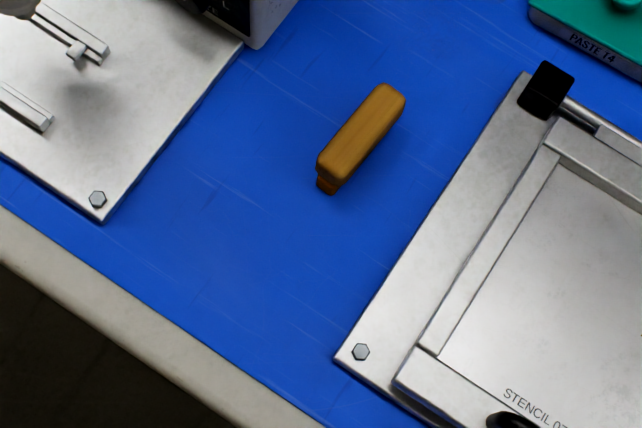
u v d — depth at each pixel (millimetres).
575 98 593
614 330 527
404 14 602
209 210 550
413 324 529
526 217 544
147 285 533
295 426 518
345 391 524
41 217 541
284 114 573
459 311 511
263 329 531
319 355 529
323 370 526
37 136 545
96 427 1383
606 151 548
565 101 559
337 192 560
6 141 543
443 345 504
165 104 558
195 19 578
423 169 570
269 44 588
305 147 568
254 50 585
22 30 566
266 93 577
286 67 584
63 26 558
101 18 573
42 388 1394
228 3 541
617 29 582
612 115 592
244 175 559
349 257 548
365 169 567
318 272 544
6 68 557
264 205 554
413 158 571
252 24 551
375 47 593
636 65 584
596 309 530
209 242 544
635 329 528
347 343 522
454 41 599
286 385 522
